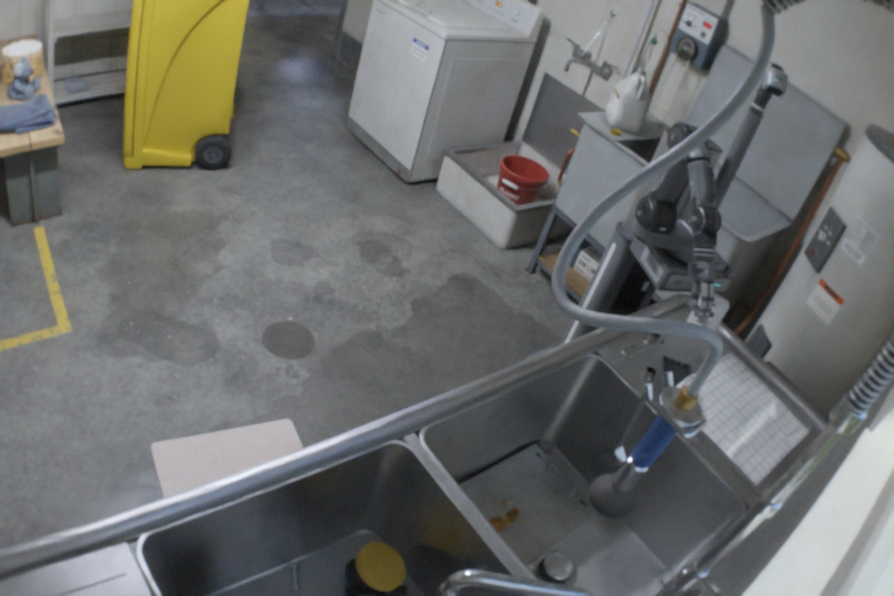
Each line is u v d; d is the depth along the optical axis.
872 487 0.832
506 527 1.425
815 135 2.404
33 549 0.786
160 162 3.185
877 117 2.183
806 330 2.148
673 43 2.813
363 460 1.151
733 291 2.654
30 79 2.751
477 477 1.519
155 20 2.690
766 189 2.633
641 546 1.479
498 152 3.798
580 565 1.405
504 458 1.594
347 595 1.199
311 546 1.264
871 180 1.834
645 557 1.454
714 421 1.415
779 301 2.316
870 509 0.793
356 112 3.860
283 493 1.059
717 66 2.708
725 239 2.361
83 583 0.796
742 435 1.400
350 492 1.204
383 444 1.161
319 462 1.090
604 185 2.783
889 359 0.479
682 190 1.850
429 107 3.350
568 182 2.944
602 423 1.526
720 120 0.570
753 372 1.603
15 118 2.413
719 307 1.598
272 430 2.174
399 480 1.226
